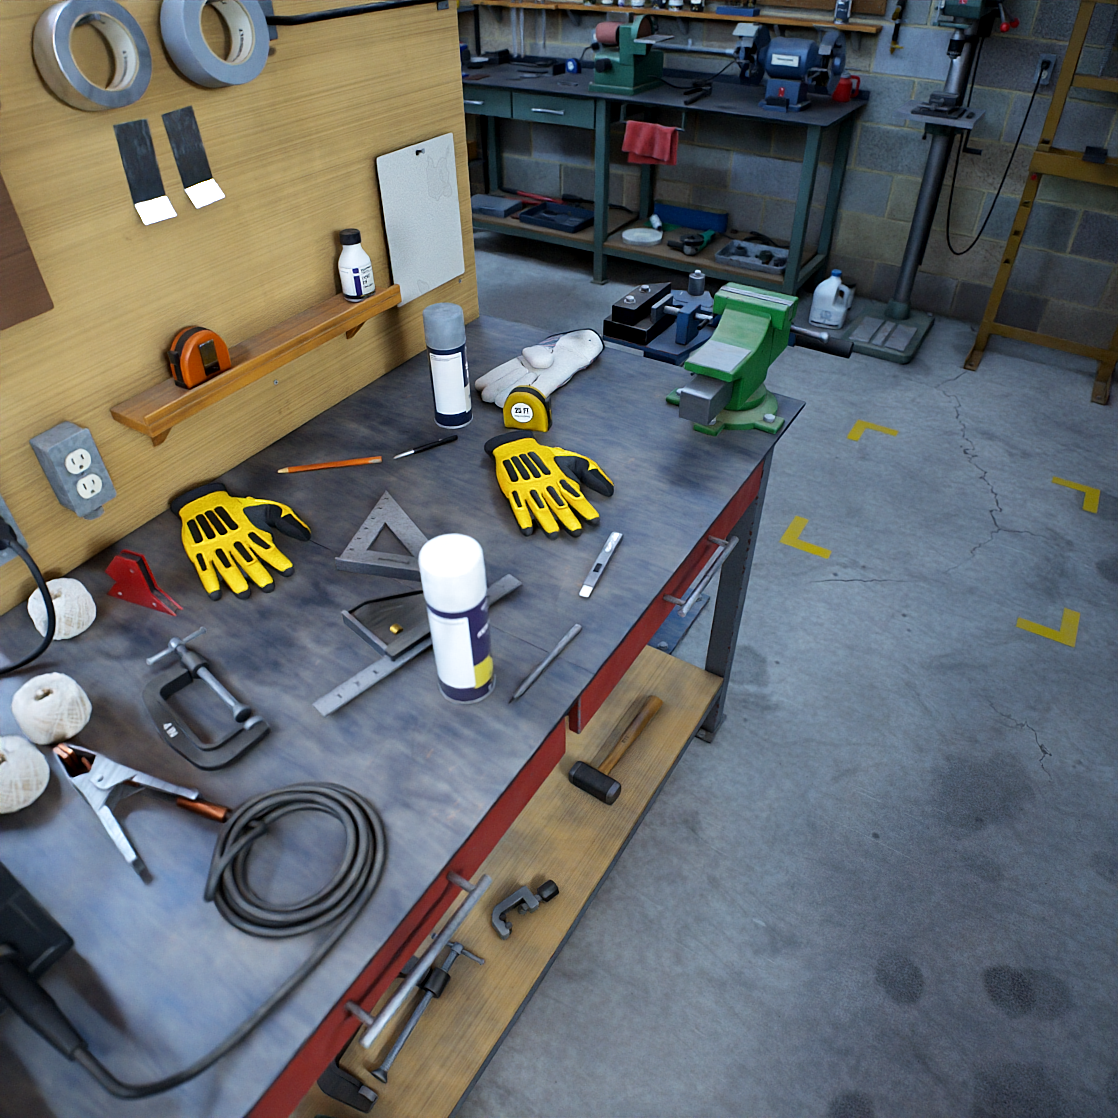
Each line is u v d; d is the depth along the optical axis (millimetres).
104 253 976
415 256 1441
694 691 1790
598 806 1571
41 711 840
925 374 3370
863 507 2660
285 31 1076
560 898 1427
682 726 1717
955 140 3383
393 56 1254
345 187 1269
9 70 811
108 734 878
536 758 960
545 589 1055
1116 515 2618
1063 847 1712
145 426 1022
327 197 1246
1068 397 3224
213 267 1117
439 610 818
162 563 1102
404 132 1334
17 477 979
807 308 3887
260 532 1107
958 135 3369
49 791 821
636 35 3322
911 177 3567
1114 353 3222
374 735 878
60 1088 607
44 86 847
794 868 1694
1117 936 1556
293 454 1307
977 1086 1361
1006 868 1679
